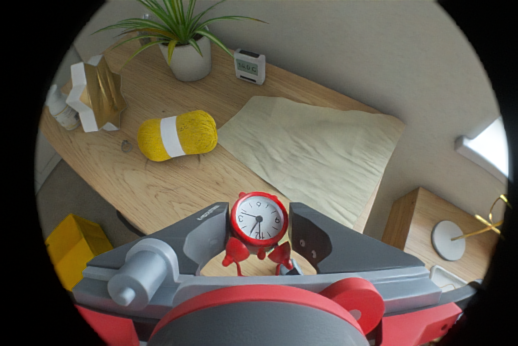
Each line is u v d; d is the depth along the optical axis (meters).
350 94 0.470
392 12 0.297
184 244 0.084
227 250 0.118
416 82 0.366
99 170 0.350
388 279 0.066
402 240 0.521
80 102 0.284
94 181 0.340
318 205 0.335
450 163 0.459
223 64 0.487
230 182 0.351
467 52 0.270
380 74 0.395
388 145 0.398
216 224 0.118
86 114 0.314
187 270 0.067
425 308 0.059
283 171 0.363
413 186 0.593
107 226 1.206
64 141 0.376
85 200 1.271
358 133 0.405
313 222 0.110
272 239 0.124
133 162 0.360
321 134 0.390
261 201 0.146
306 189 0.349
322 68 0.455
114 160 0.361
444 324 0.052
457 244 0.484
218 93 0.442
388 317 0.056
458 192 0.509
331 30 0.376
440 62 0.314
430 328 0.052
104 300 0.053
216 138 0.355
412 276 0.066
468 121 0.359
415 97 0.390
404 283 0.065
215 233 0.118
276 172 0.361
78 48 1.080
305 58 0.456
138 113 0.412
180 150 0.331
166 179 0.348
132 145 0.376
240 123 0.406
